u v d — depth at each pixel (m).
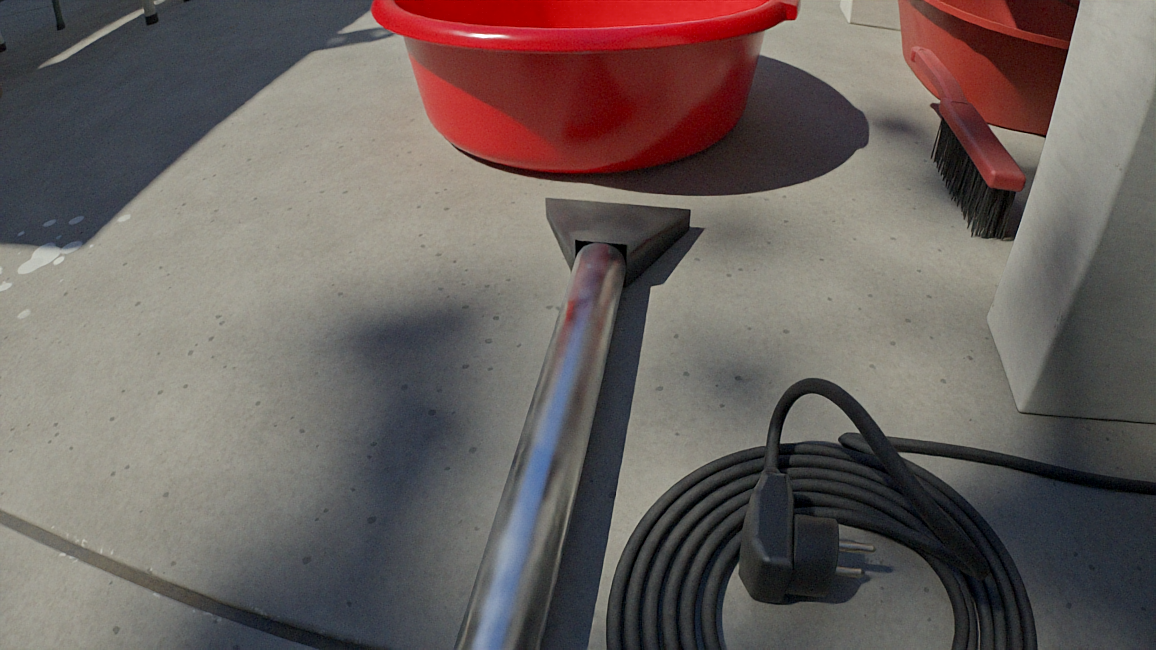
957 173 0.557
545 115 0.545
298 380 0.421
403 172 0.620
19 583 0.298
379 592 0.310
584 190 0.582
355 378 0.421
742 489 0.343
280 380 0.421
